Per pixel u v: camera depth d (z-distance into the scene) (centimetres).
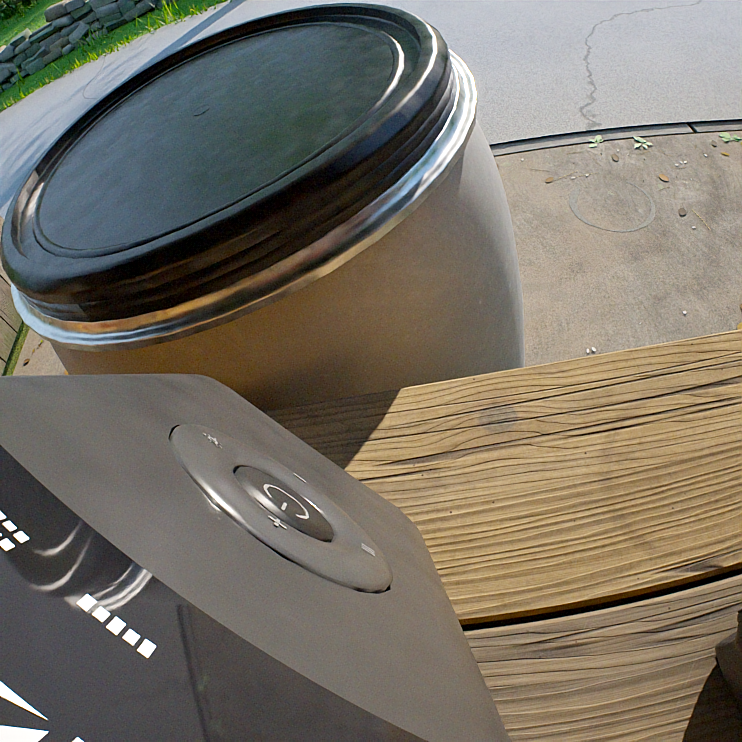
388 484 28.9
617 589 22.8
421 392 31.5
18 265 33.6
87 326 33.0
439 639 5.6
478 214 39.5
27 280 32.5
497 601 24.1
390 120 30.4
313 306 33.6
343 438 31.2
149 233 32.2
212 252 28.8
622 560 23.5
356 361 36.9
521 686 21.6
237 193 31.9
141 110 46.3
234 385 35.7
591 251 144.2
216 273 30.0
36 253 36.1
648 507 24.4
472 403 30.3
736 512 22.8
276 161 32.8
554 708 20.6
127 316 31.6
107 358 35.8
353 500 9.6
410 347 38.7
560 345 130.5
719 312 122.9
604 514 24.9
